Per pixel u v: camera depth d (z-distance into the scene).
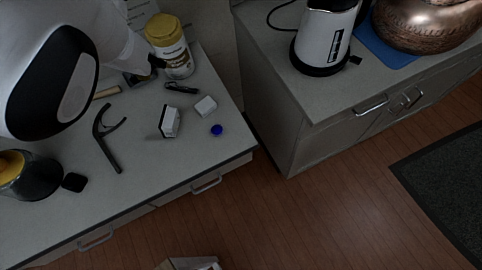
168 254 1.491
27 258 0.748
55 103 0.232
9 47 0.207
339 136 1.238
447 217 1.471
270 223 1.518
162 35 0.774
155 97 0.929
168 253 1.493
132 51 0.378
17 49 0.210
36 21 0.213
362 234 1.465
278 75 0.841
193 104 0.907
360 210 1.514
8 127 0.225
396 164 1.602
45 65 0.222
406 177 1.567
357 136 1.424
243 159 0.931
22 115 0.222
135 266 1.478
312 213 1.524
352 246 1.445
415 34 0.782
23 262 0.749
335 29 0.680
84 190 0.812
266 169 1.644
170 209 1.588
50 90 0.227
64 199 0.805
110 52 0.332
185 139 0.857
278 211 1.541
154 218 1.574
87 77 0.265
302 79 0.823
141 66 0.418
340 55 0.772
